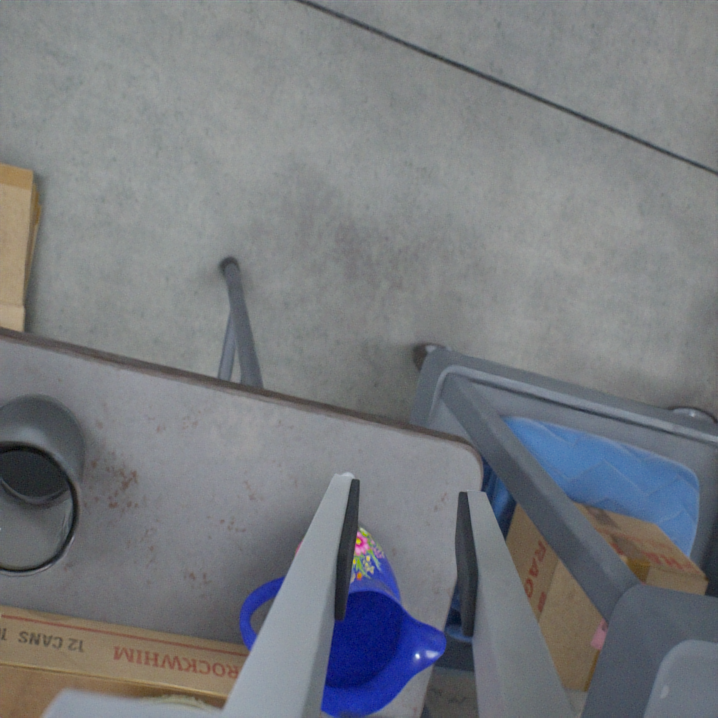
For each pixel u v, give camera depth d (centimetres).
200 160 131.9
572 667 123.7
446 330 152.1
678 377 169.9
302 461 68.8
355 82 135.5
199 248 135.5
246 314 111.6
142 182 130.3
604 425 145.7
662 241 160.1
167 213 132.6
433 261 147.8
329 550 13.7
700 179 158.8
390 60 136.1
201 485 66.8
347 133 137.4
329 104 135.3
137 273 133.8
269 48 130.3
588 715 79.8
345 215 141.0
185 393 64.4
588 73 146.6
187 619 69.7
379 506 72.0
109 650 64.5
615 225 156.3
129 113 127.1
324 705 61.8
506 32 140.4
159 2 124.2
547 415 141.8
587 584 84.9
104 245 131.2
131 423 63.8
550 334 158.6
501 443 107.2
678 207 159.1
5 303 126.2
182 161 131.2
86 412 62.6
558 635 121.2
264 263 139.2
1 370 60.1
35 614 65.0
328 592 12.4
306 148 136.1
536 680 10.7
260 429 67.0
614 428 146.5
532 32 141.7
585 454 139.1
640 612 75.8
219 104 130.4
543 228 152.2
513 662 11.0
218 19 127.1
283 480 68.8
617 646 77.2
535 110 145.6
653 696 72.0
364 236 142.9
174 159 130.7
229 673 67.6
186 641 69.1
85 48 123.0
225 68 129.3
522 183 148.6
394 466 71.4
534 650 11.4
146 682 63.5
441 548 75.0
